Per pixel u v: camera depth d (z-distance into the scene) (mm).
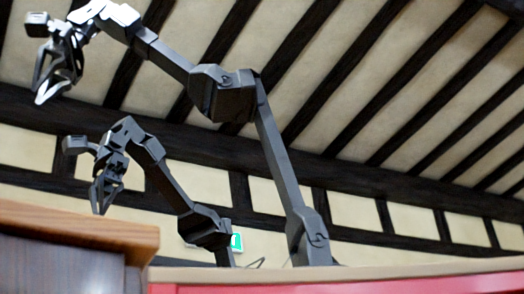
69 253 574
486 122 4160
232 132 3910
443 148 4314
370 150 4304
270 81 3542
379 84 3712
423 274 573
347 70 3515
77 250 581
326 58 3478
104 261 588
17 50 3169
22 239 557
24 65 3271
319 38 3340
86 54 3260
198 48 3317
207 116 1012
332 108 3866
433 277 578
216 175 3860
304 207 843
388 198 4447
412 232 4420
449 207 4692
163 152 1251
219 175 3872
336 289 549
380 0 3140
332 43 3381
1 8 2860
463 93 3860
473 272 585
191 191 3690
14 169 3164
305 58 3463
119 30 1015
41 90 990
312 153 4213
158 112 3736
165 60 1000
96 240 580
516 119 4112
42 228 556
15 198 3082
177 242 3423
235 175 3920
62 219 571
